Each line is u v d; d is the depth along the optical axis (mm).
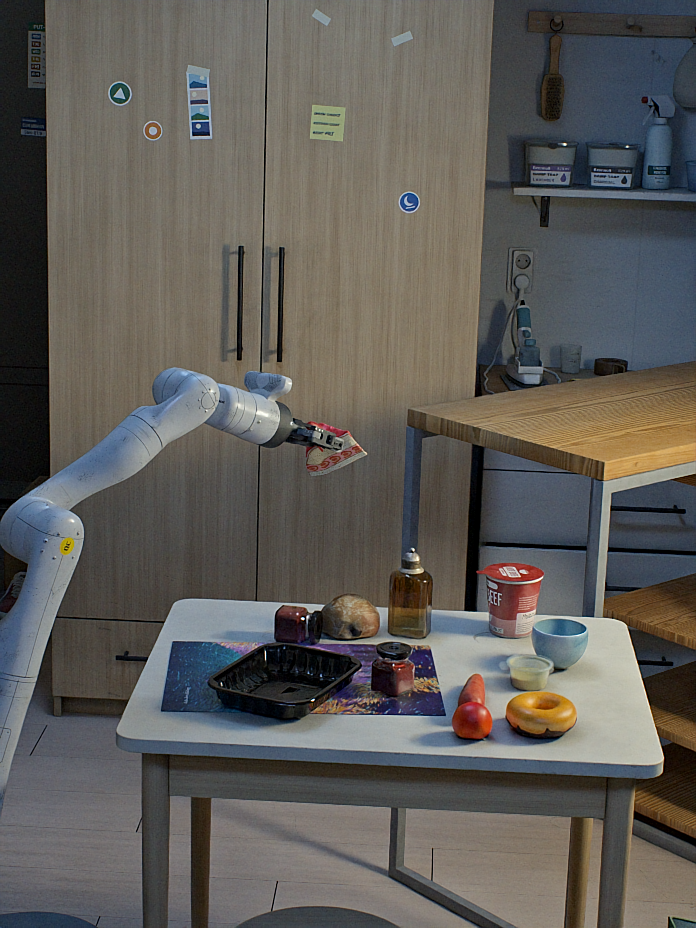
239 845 3813
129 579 4339
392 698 2719
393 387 4185
